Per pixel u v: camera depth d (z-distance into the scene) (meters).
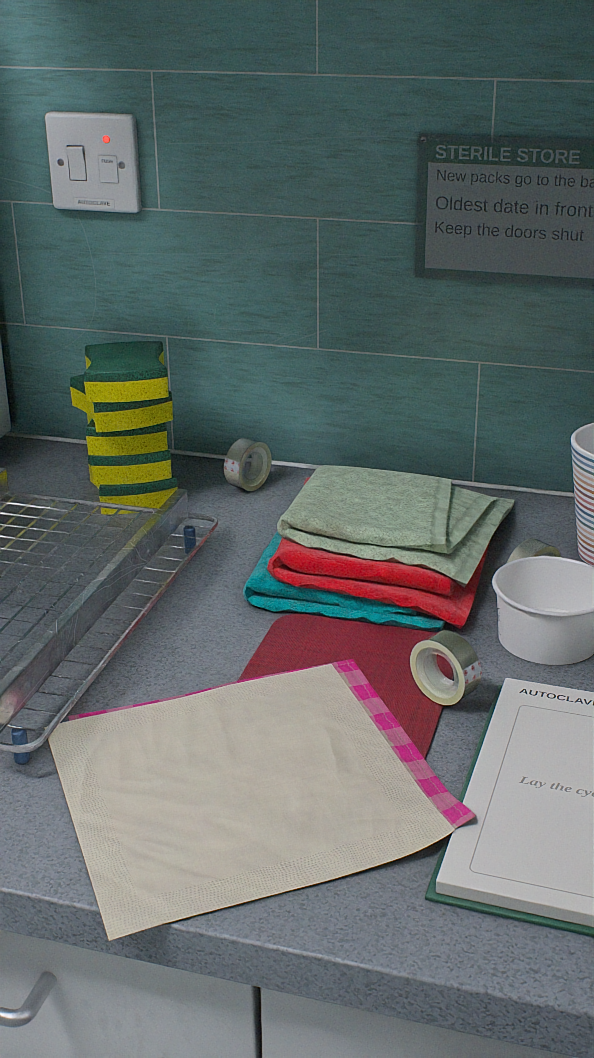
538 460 1.153
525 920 0.672
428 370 1.146
